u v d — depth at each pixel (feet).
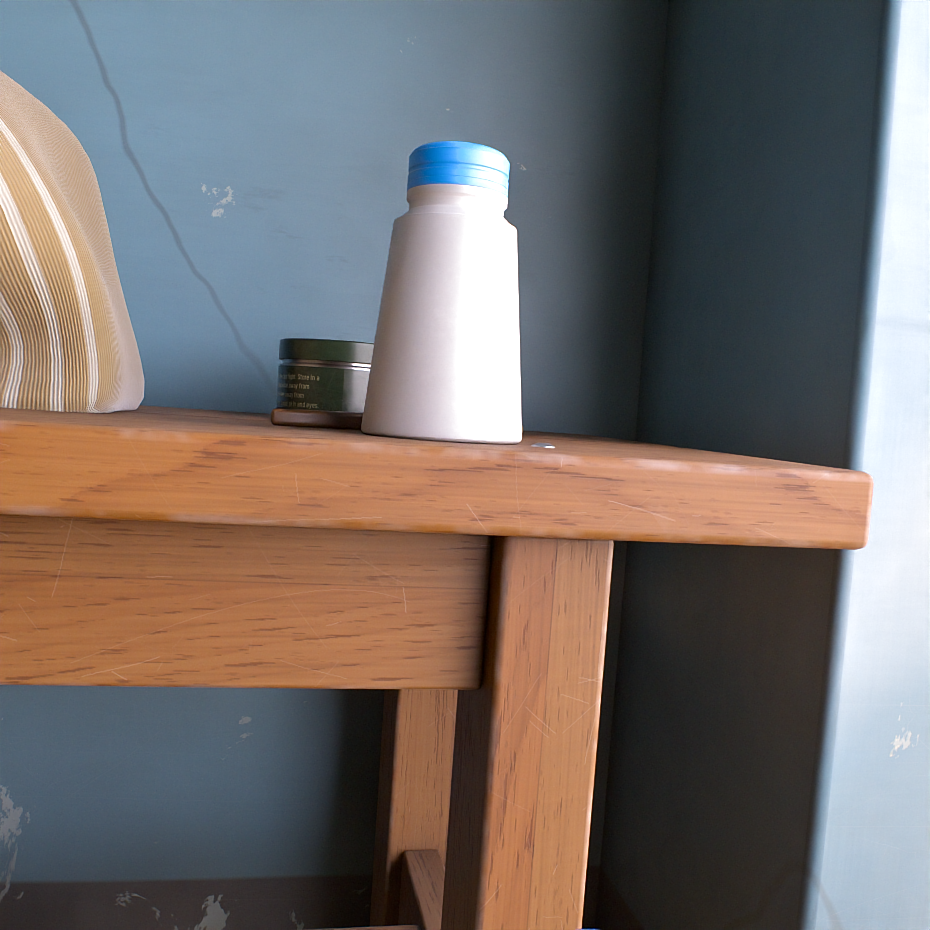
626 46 2.050
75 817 1.924
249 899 2.011
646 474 0.991
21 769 1.896
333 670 1.037
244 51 1.887
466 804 1.122
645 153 2.076
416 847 1.772
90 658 0.983
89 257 1.198
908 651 1.358
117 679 0.990
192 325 1.904
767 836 1.470
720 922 1.599
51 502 0.872
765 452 1.550
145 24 1.845
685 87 1.950
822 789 1.354
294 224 1.932
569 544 1.031
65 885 1.929
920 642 1.361
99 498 0.880
